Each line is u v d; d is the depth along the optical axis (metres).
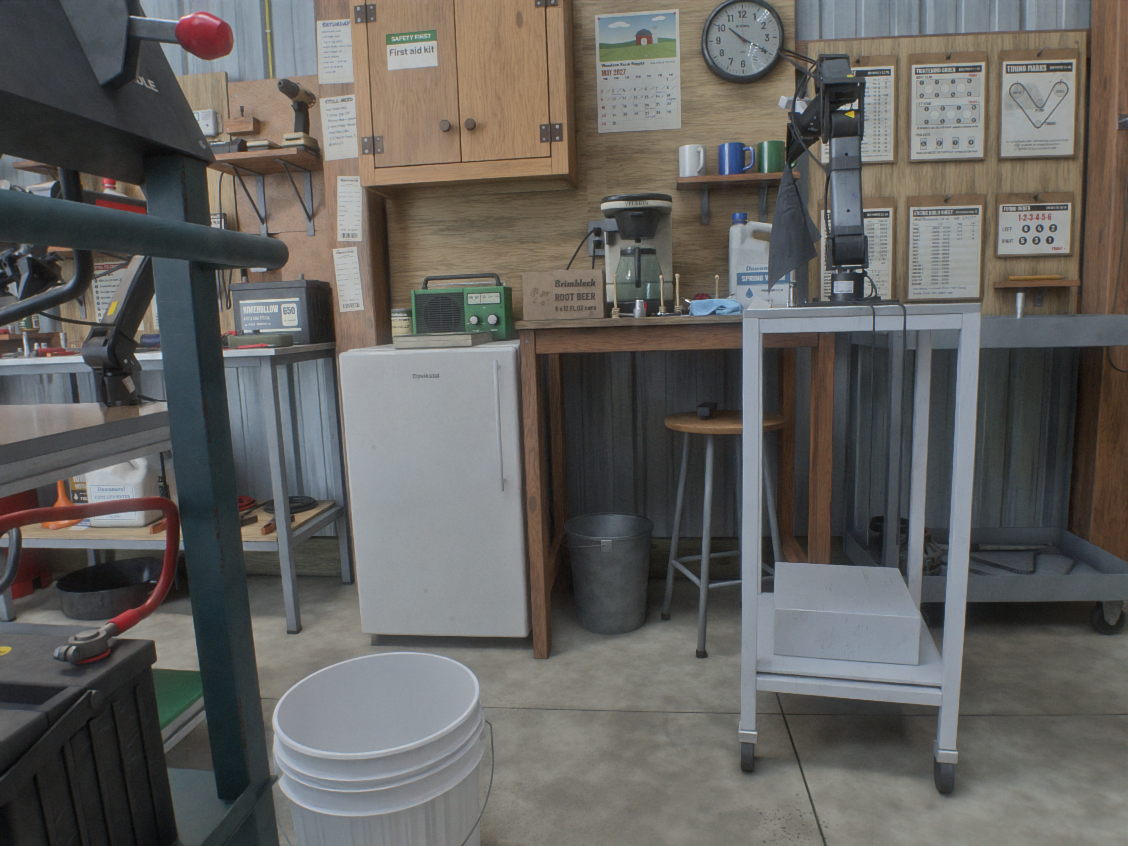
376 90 2.100
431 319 2.270
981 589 1.934
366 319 2.354
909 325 1.250
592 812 1.347
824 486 1.819
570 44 2.186
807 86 2.231
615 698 1.755
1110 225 2.071
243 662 0.721
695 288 2.350
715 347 1.797
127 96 0.576
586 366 2.478
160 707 1.309
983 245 2.230
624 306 2.037
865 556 2.150
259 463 2.662
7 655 0.618
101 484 2.260
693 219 2.319
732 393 2.457
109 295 2.571
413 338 1.968
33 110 0.503
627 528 2.270
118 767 0.599
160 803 0.650
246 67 2.450
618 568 2.060
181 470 0.680
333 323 2.495
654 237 2.178
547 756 1.529
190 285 0.652
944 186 2.217
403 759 0.970
